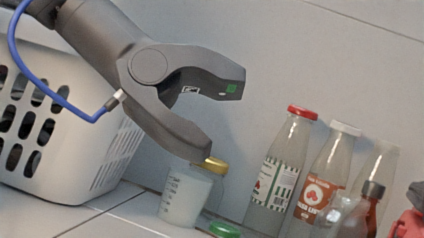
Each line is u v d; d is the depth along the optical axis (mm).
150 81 999
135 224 1293
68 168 1227
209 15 1527
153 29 1541
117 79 1015
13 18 986
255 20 1517
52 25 1054
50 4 1040
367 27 1491
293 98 1513
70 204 1252
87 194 1286
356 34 1494
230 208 1535
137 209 1388
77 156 1224
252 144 1525
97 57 1027
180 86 1061
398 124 1490
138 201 1446
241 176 1530
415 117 1486
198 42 1531
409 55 1484
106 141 1241
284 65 1513
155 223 1339
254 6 1516
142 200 1463
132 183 1555
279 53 1513
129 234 1225
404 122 1489
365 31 1492
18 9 990
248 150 1527
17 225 1083
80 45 1034
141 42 1024
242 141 1528
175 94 1037
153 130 1029
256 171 1526
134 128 1362
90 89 1199
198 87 1064
